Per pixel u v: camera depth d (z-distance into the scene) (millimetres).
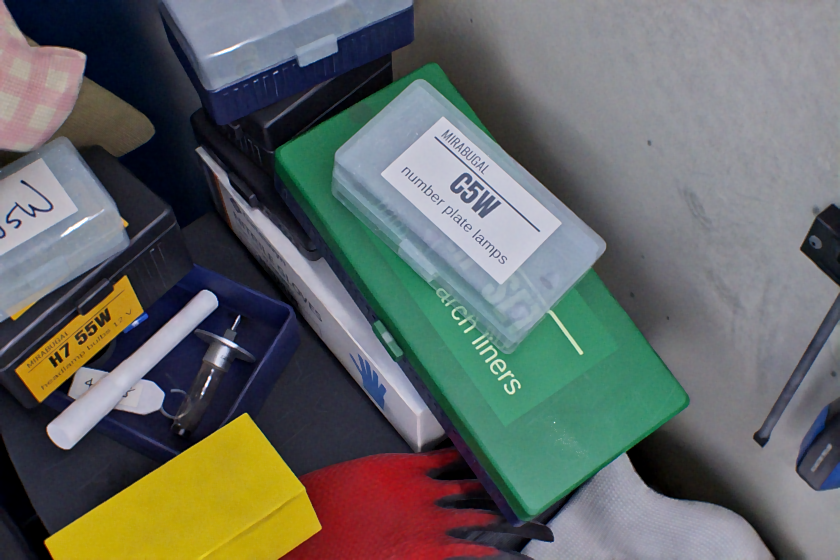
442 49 769
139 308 705
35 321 635
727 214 602
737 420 727
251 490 620
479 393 609
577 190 726
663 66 573
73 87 525
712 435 770
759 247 595
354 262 625
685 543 724
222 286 736
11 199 622
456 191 593
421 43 790
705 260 647
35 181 628
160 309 760
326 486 669
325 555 654
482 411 606
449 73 781
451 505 695
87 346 685
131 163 1225
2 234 610
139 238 661
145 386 725
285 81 644
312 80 656
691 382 750
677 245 663
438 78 668
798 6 469
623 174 667
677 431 813
